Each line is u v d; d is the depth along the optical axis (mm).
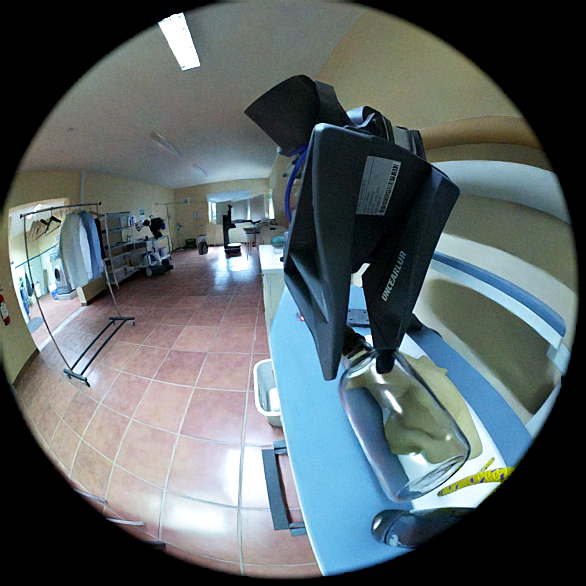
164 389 1045
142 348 1426
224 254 5519
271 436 823
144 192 4034
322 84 88
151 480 363
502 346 205
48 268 2426
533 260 111
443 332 443
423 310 544
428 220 69
